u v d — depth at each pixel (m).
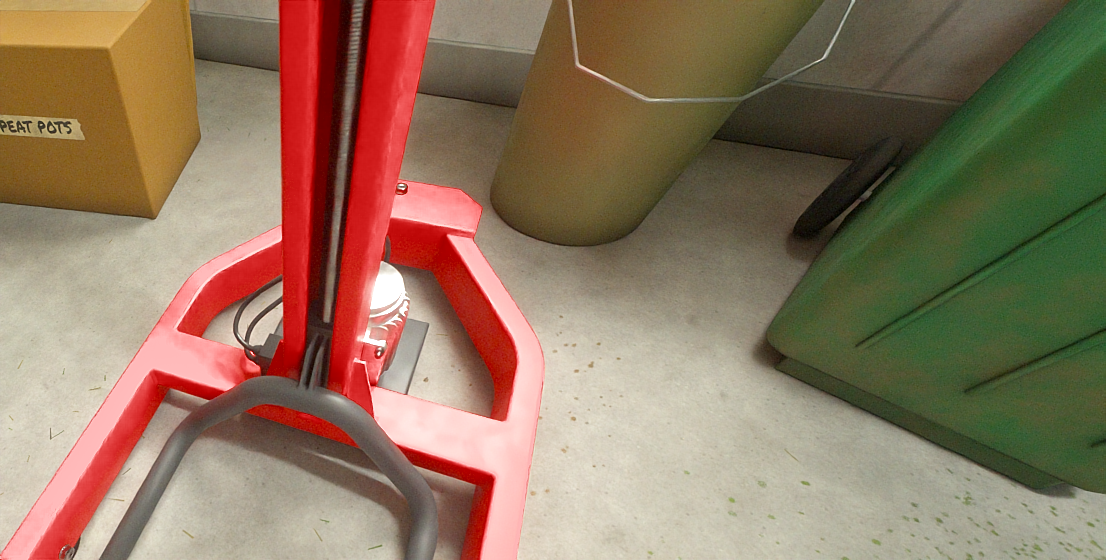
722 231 0.695
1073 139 0.338
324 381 0.452
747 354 0.585
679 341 0.603
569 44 0.544
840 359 0.515
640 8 0.476
